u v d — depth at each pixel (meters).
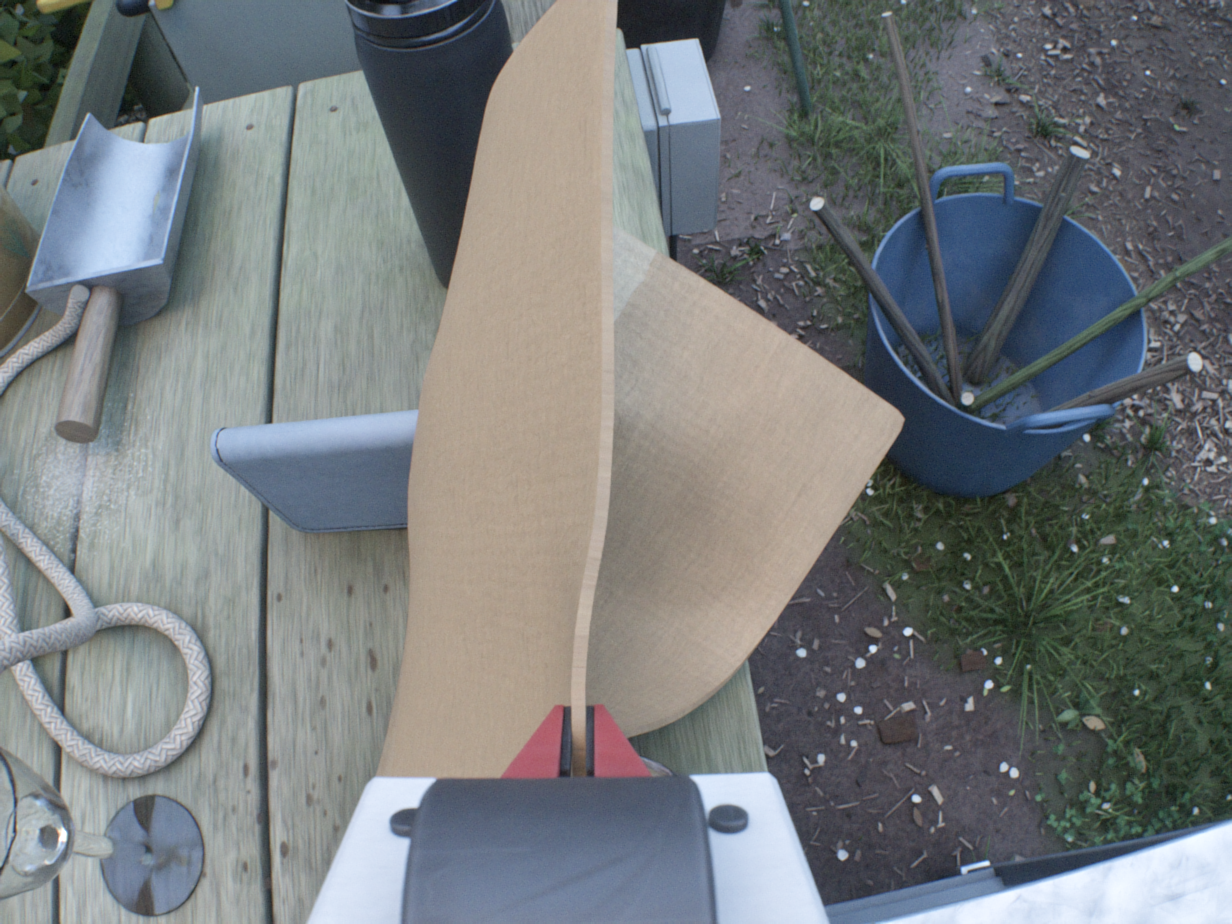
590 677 0.420
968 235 1.331
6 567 0.461
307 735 0.443
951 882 0.986
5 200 0.528
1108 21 1.862
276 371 0.534
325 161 0.603
